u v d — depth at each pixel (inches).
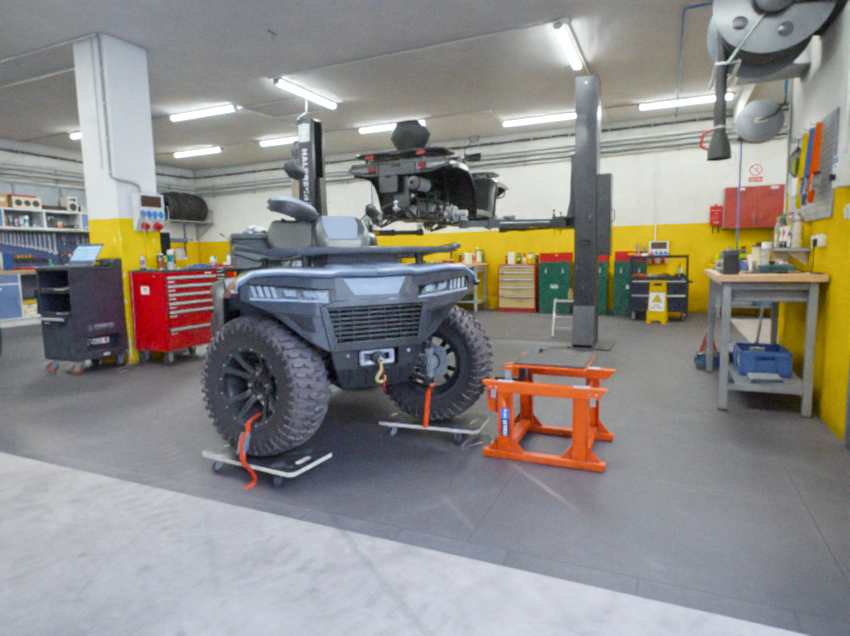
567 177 366.70
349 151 430.76
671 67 248.29
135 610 62.75
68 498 92.91
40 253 381.80
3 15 182.76
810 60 146.69
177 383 178.03
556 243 374.57
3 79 246.19
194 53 219.82
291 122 334.88
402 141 228.98
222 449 104.60
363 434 123.21
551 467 102.08
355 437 121.27
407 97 286.95
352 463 106.05
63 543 78.05
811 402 127.98
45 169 384.59
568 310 355.00
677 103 299.32
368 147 416.48
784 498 87.51
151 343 207.24
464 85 268.55
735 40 126.91
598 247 223.76
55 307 201.58
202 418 138.17
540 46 219.84
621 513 83.61
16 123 323.93
